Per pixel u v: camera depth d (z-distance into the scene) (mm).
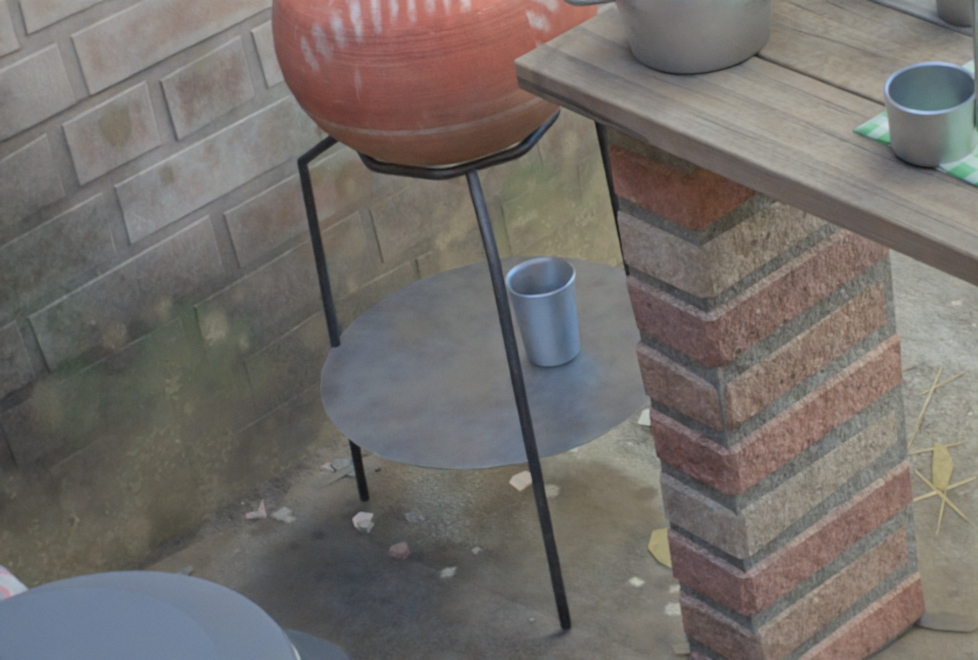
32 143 2571
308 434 2946
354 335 2766
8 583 1184
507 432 2581
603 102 2053
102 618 739
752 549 2349
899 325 3010
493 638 2652
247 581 2786
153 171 2684
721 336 2221
